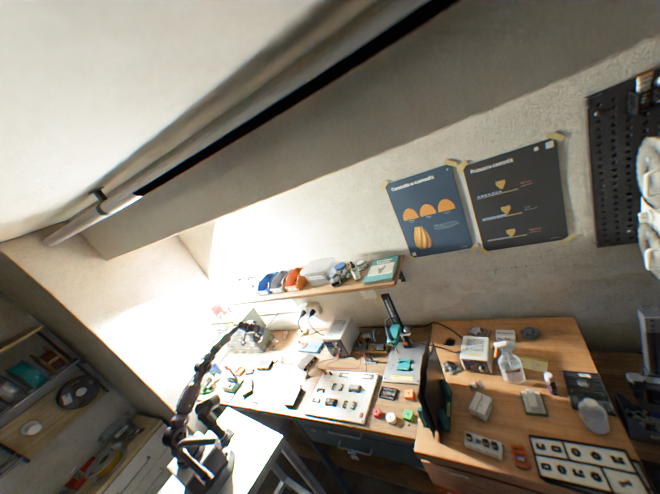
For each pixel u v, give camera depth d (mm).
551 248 1203
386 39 519
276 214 1695
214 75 569
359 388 1476
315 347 1917
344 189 1429
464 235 1312
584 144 991
